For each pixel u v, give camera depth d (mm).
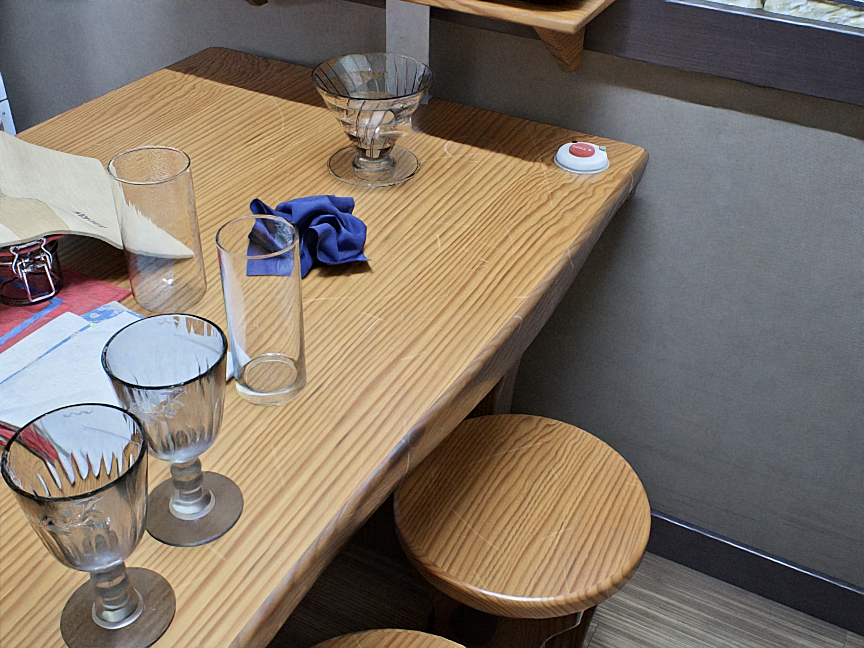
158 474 736
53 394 788
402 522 1086
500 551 1055
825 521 1432
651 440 1509
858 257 1197
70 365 819
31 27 1684
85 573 660
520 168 1160
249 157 1165
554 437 1204
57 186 1014
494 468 1158
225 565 668
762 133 1172
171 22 1526
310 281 953
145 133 1211
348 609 1516
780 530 1481
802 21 1071
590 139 1229
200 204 1071
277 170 1140
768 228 1233
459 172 1147
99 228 944
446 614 1129
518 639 1104
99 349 837
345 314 910
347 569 1579
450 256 997
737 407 1400
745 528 1512
